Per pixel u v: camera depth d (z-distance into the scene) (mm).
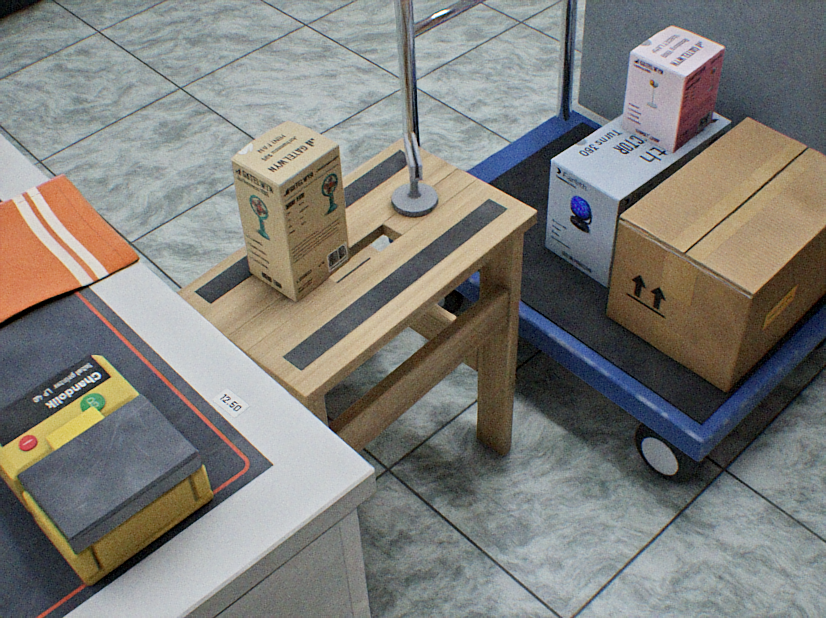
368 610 869
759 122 1577
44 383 749
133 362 830
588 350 1427
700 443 1319
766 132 1449
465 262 1156
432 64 2215
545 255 1554
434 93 2141
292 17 2371
